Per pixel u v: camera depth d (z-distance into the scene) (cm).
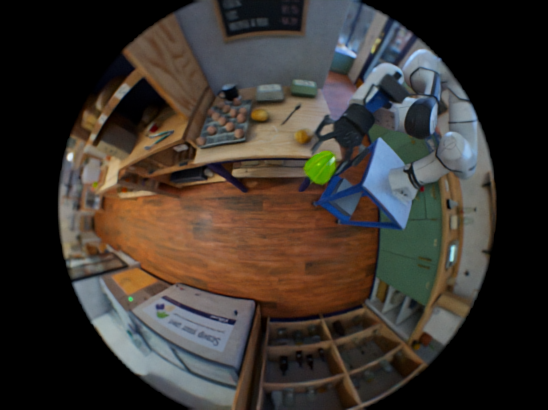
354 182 123.9
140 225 122.9
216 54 24.2
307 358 55.0
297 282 113.7
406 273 60.0
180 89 24.7
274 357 59.7
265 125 45.9
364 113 15.1
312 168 25.1
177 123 37.0
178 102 27.0
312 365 45.5
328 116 19.7
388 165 40.8
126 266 81.9
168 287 96.0
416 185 27.1
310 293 111.8
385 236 99.4
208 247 119.0
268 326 91.4
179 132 36.2
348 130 19.8
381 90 7.3
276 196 123.5
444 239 28.9
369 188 39.8
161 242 119.8
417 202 58.9
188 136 39.9
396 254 78.8
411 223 65.1
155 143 34.6
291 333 94.3
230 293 112.8
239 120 41.4
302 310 109.2
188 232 121.0
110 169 40.7
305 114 46.4
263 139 45.1
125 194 87.9
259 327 93.4
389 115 11.6
